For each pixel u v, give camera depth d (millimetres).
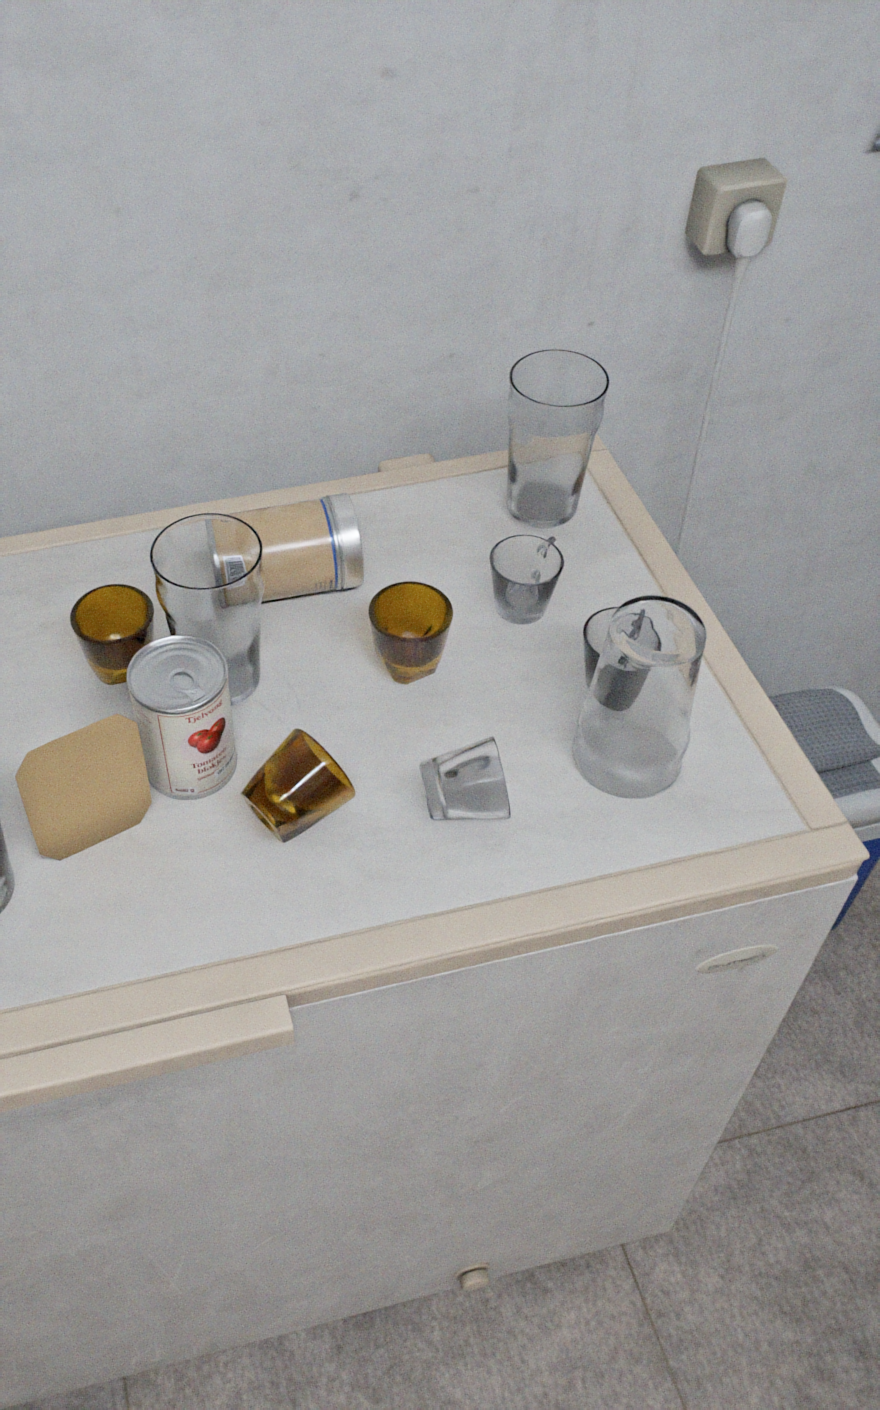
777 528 1582
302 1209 1190
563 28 1060
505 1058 1048
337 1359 1475
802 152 1200
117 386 1211
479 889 926
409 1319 1502
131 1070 848
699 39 1095
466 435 1355
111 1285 1218
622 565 1157
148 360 1198
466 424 1344
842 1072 1693
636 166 1170
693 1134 1295
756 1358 1463
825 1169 1607
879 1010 1752
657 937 952
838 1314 1492
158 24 984
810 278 1311
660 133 1151
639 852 944
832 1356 1462
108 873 946
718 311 1314
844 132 1195
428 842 956
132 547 1194
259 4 991
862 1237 1549
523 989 963
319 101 1057
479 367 1294
